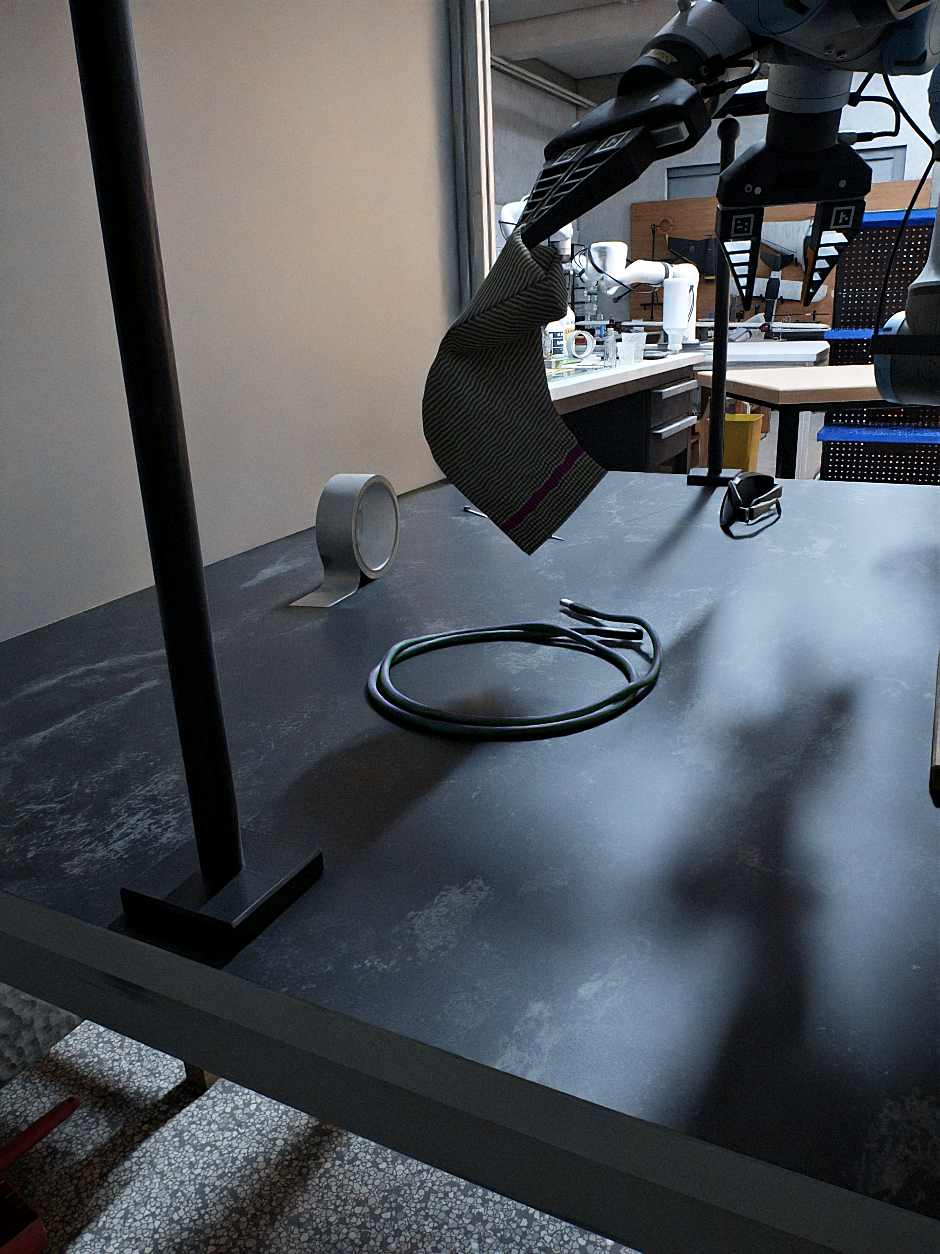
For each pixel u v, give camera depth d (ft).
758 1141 0.856
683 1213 0.944
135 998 1.283
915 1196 0.793
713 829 1.370
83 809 1.503
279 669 2.068
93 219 2.425
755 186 2.469
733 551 2.869
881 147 26.902
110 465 2.574
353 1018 1.036
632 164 1.776
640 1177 0.910
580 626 2.260
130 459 2.636
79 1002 1.356
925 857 1.277
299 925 1.194
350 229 3.444
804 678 1.896
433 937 1.161
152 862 1.347
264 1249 3.538
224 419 2.962
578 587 2.571
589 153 1.846
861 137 2.421
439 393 1.870
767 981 1.059
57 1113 3.958
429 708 1.785
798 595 2.422
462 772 1.573
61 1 2.258
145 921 1.214
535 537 2.037
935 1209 0.780
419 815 1.444
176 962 1.154
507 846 1.351
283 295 3.148
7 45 2.147
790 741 1.630
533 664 2.033
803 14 1.585
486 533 3.232
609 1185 0.979
